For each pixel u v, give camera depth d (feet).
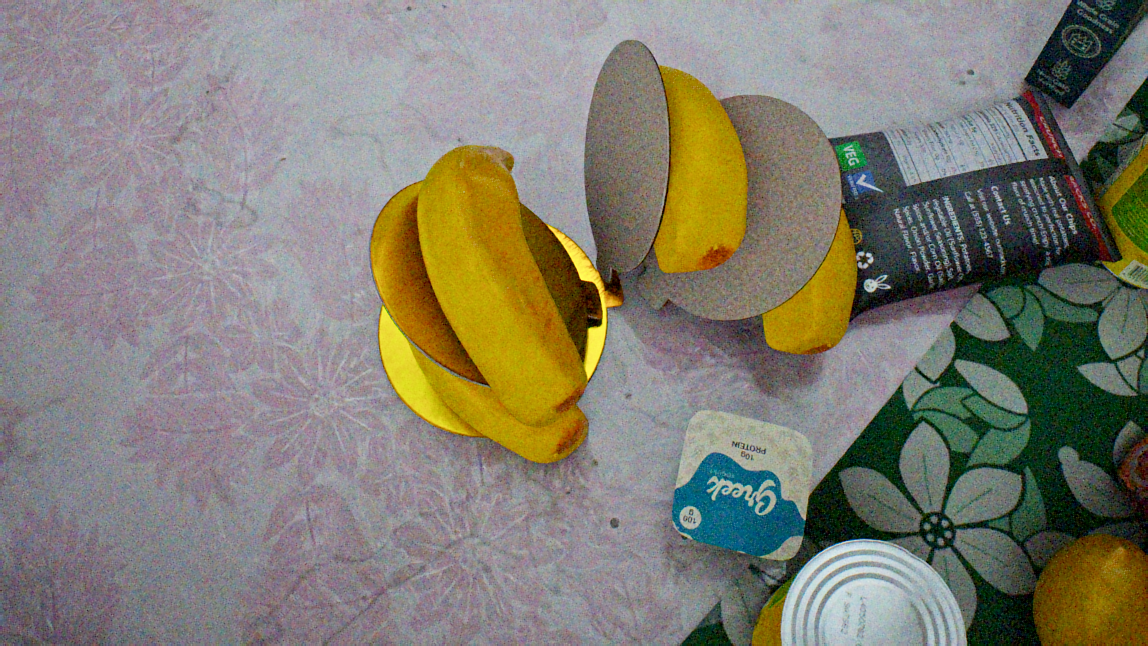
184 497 1.664
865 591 1.263
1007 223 1.789
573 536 1.619
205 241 1.967
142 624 1.536
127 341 1.840
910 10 2.297
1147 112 2.100
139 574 1.584
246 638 1.526
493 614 1.547
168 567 1.592
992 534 1.595
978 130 1.897
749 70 2.198
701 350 1.808
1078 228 1.783
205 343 1.835
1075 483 1.637
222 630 1.532
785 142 1.799
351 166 2.067
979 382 1.752
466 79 2.200
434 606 1.556
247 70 2.229
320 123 2.135
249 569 1.592
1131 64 2.187
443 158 1.708
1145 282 1.829
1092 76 2.018
